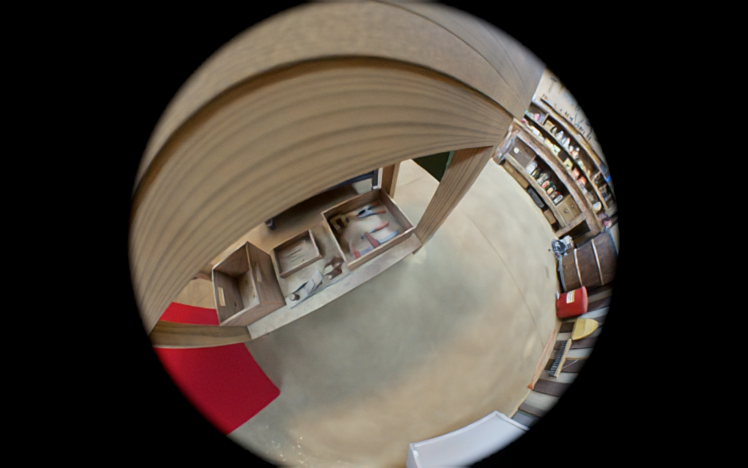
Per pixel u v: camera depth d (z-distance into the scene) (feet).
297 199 0.303
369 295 2.447
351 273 2.064
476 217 3.353
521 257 2.818
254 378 1.165
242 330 1.360
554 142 2.058
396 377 1.741
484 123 0.387
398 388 1.624
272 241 2.850
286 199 0.282
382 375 1.764
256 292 1.250
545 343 1.430
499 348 1.788
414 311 2.323
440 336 2.087
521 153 3.702
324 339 2.040
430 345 2.017
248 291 1.783
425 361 1.873
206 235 0.179
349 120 0.211
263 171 0.195
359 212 2.454
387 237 2.280
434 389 1.557
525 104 0.288
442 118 0.299
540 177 3.334
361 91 0.166
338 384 1.637
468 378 1.576
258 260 1.645
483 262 2.759
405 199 3.478
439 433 0.866
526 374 1.156
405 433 0.994
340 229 2.377
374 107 0.207
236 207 0.204
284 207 0.295
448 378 1.648
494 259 2.793
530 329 1.823
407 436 0.935
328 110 0.174
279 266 1.973
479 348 1.877
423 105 0.240
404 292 2.483
